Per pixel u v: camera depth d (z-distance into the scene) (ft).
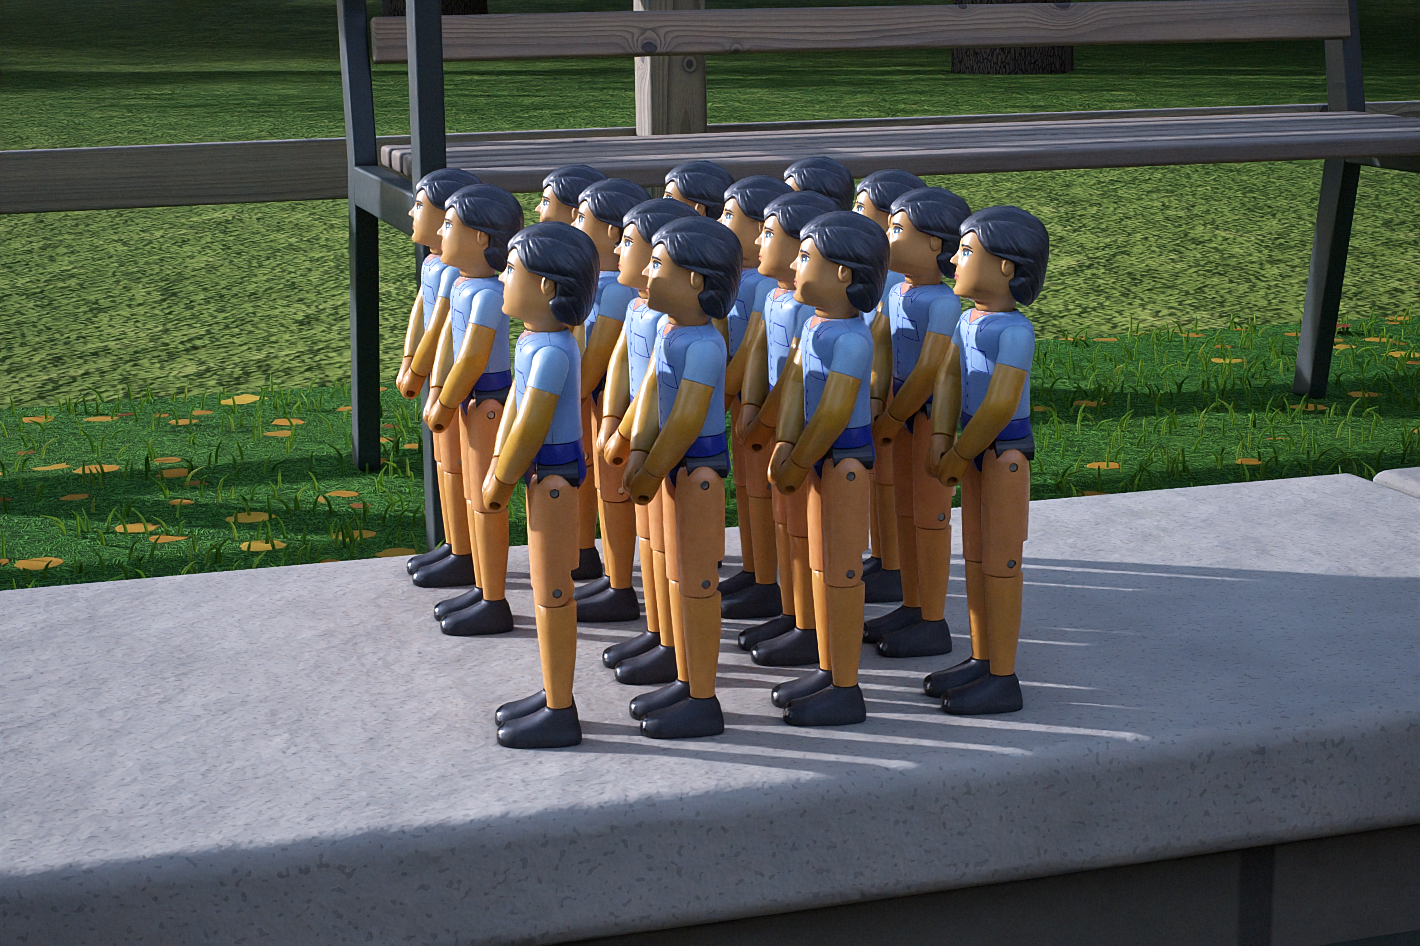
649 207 2.365
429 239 2.758
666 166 8.444
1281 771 2.281
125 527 8.983
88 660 2.539
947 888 2.205
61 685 2.451
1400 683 2.391
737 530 3.078
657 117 11.703
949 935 2.320
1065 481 9.697
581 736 2.248
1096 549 2.951
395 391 11.968
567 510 2.183
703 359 2.152
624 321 2.461
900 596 2.725
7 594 2.813
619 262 2.384
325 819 2.056
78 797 2.118
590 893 2.089
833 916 2.278
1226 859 2.400
